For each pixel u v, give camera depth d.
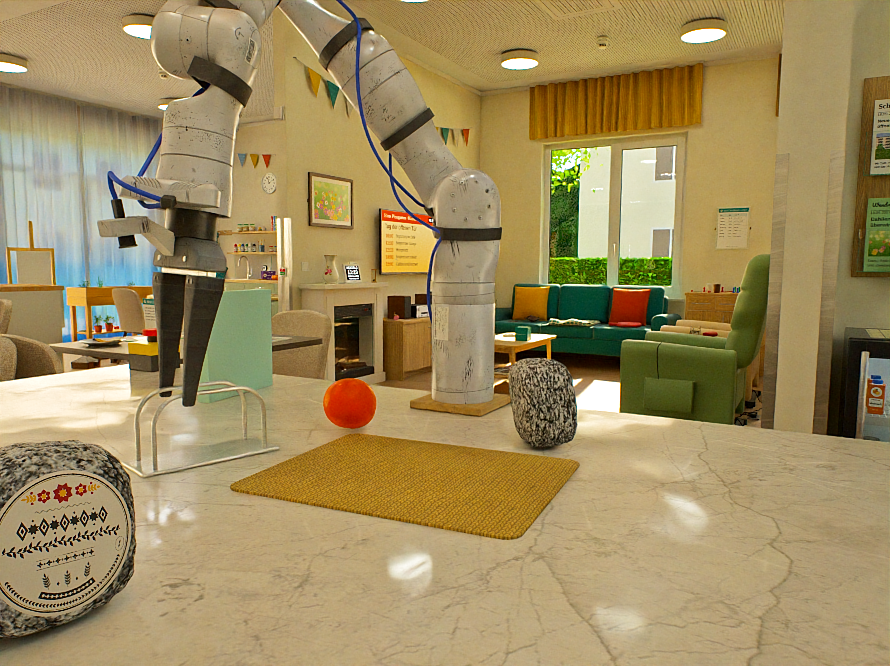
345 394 0.816
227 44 0.646
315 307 5.691
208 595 0.422
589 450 0.757
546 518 0.553
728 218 7.218
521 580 0.444
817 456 0.738
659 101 7.399
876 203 2.592
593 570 0.459
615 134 7.735
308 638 0.374
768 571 0.459
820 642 0.373
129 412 0.938
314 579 0.444
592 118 7.776
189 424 0.870
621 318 7.337
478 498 0.592
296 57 5.508
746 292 4.121
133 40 6.596
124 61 7.284
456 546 0.497
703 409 4.205
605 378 6.687
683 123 7.307
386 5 5.678
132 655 0.357
